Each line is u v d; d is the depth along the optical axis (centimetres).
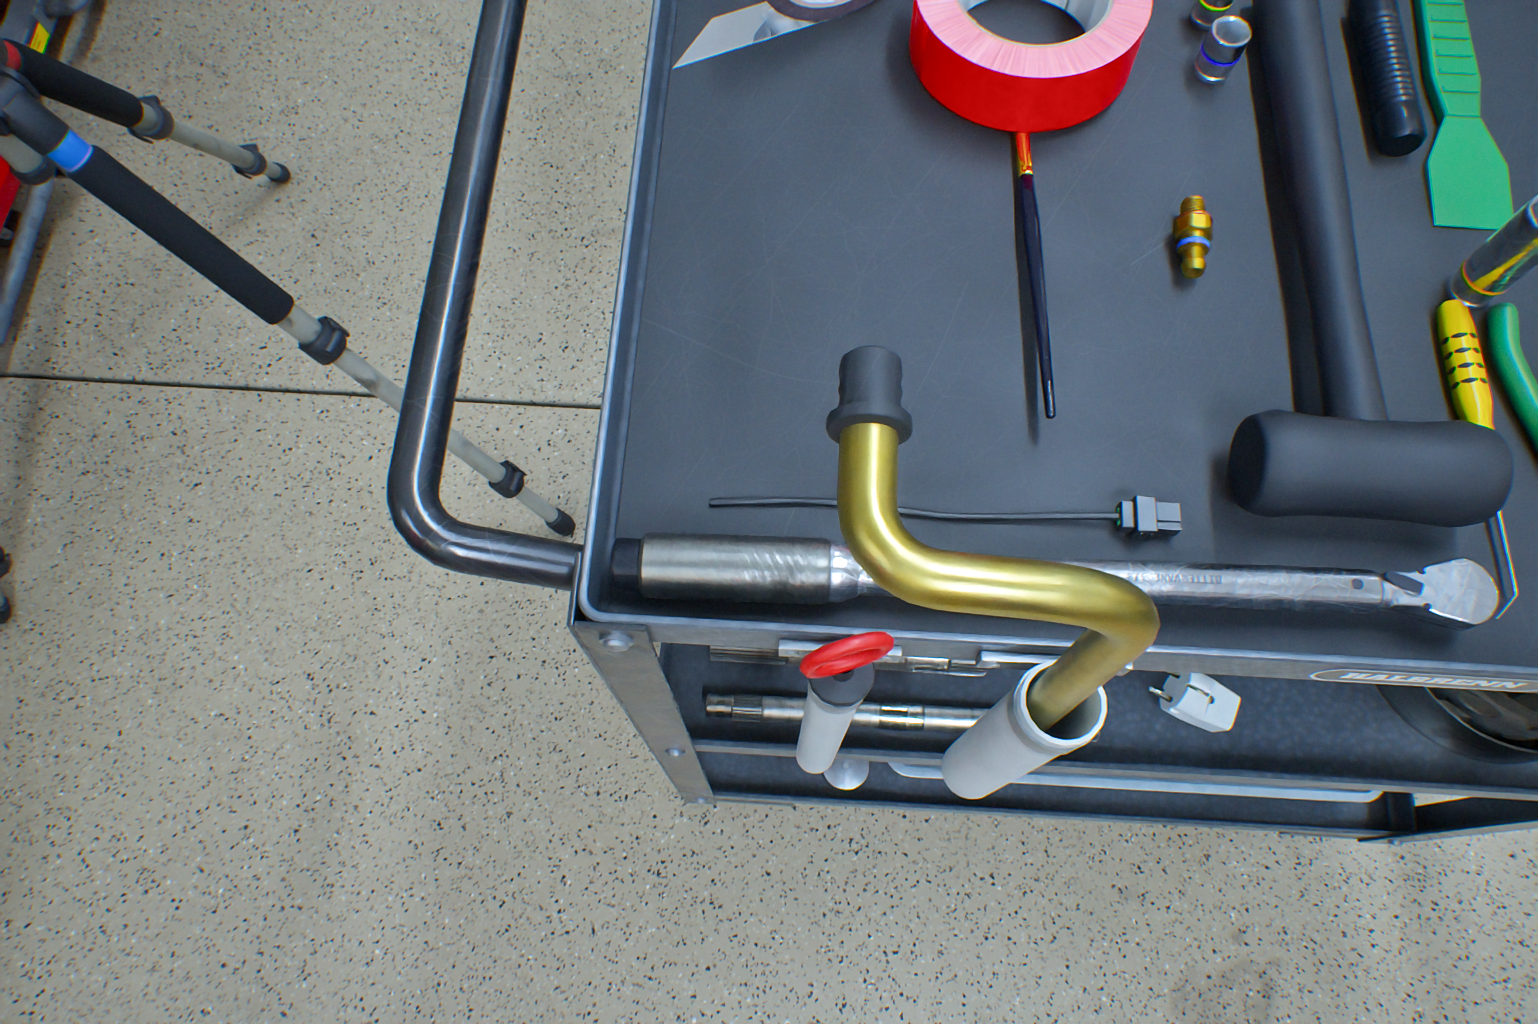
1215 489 49.9
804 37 59.3
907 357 52.3
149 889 122.3
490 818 125.1
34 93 84.1
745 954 120.0
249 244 152.5
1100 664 35.6
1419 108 55.3
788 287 53.7
